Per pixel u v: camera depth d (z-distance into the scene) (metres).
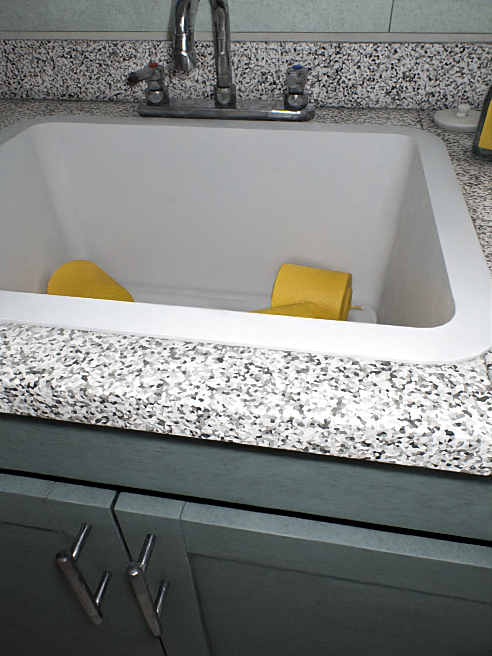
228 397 0.301
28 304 0.373
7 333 0.353
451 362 0.318
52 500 0.441
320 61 0.705
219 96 0.698
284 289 0.711
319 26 0.689
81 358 0.331
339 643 0.556
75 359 0.331
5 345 0.343
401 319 0.567
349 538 0.406
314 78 0.721
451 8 0.650
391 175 0.670
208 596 0.536
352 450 0.300
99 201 0.774
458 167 0.560
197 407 0.300
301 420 0.291
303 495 0.403
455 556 0.393
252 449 0.375
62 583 0.588
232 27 0.708
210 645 0.635
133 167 0.730
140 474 0.426
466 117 0.656
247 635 0.590
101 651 0.735
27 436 0.419
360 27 0.681
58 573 0.570
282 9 0.684
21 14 0.746
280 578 0.478
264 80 0.734
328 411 0.291
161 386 0.310
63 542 0.513
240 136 0.675
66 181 0.761
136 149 0.712
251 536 0.420
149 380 0.314
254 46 0.708
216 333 0.342
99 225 0.800
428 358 0.318
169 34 0.732
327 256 0.762
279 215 0.735
